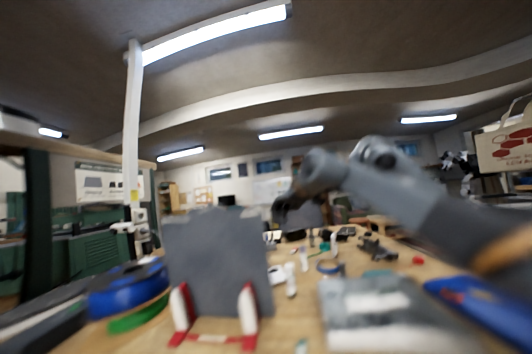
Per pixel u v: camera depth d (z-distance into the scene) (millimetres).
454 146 2734
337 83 1304
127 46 759
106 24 668
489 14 889
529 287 79
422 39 925
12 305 501
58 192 509
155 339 242
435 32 897
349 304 245
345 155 3504
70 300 341
